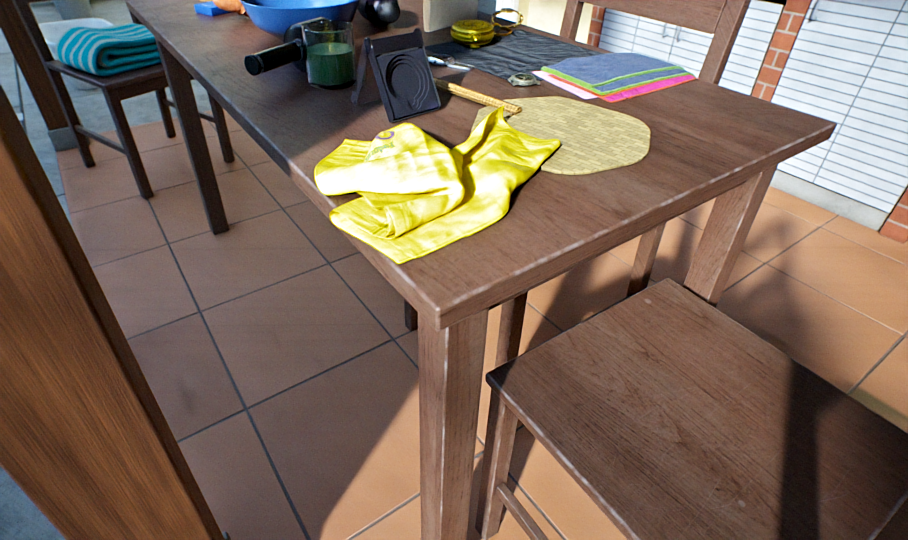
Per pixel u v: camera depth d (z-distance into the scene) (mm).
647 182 601
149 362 1328
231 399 1243
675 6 993
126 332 1411
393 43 705
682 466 638
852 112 1840
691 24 976
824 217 1989
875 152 1825
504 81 879
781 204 2060
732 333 828
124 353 526
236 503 1040
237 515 1021
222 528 1000
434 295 432
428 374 588
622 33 2490
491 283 447
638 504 598
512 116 739
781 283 1652
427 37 1104
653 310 867
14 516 1013
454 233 499
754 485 620
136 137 2425
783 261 1748
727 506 598
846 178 1924
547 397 719
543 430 676
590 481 620
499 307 1529
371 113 749
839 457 653
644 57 976
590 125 722
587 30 3276
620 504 598
